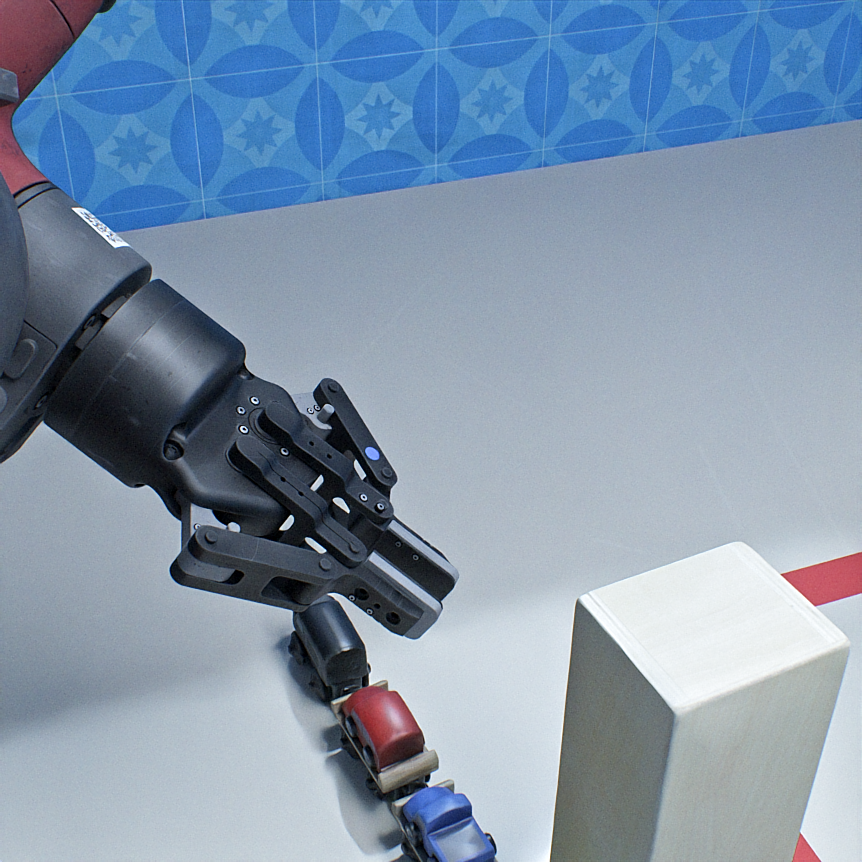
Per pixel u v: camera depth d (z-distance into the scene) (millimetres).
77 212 505
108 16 1072
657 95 1305
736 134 1366
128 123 1128
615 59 1265
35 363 484
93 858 628
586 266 1131
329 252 1150
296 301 1078
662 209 1226
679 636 460
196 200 1191
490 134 1262
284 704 711
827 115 1395
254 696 716
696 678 443
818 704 471
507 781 668
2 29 498
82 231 498
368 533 537
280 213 1215
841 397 963
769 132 1380
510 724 700
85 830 642
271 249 1155
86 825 644
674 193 1255
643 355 1011
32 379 486
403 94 1206
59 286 482
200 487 489
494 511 850
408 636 528
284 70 1152
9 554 813
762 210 1225
